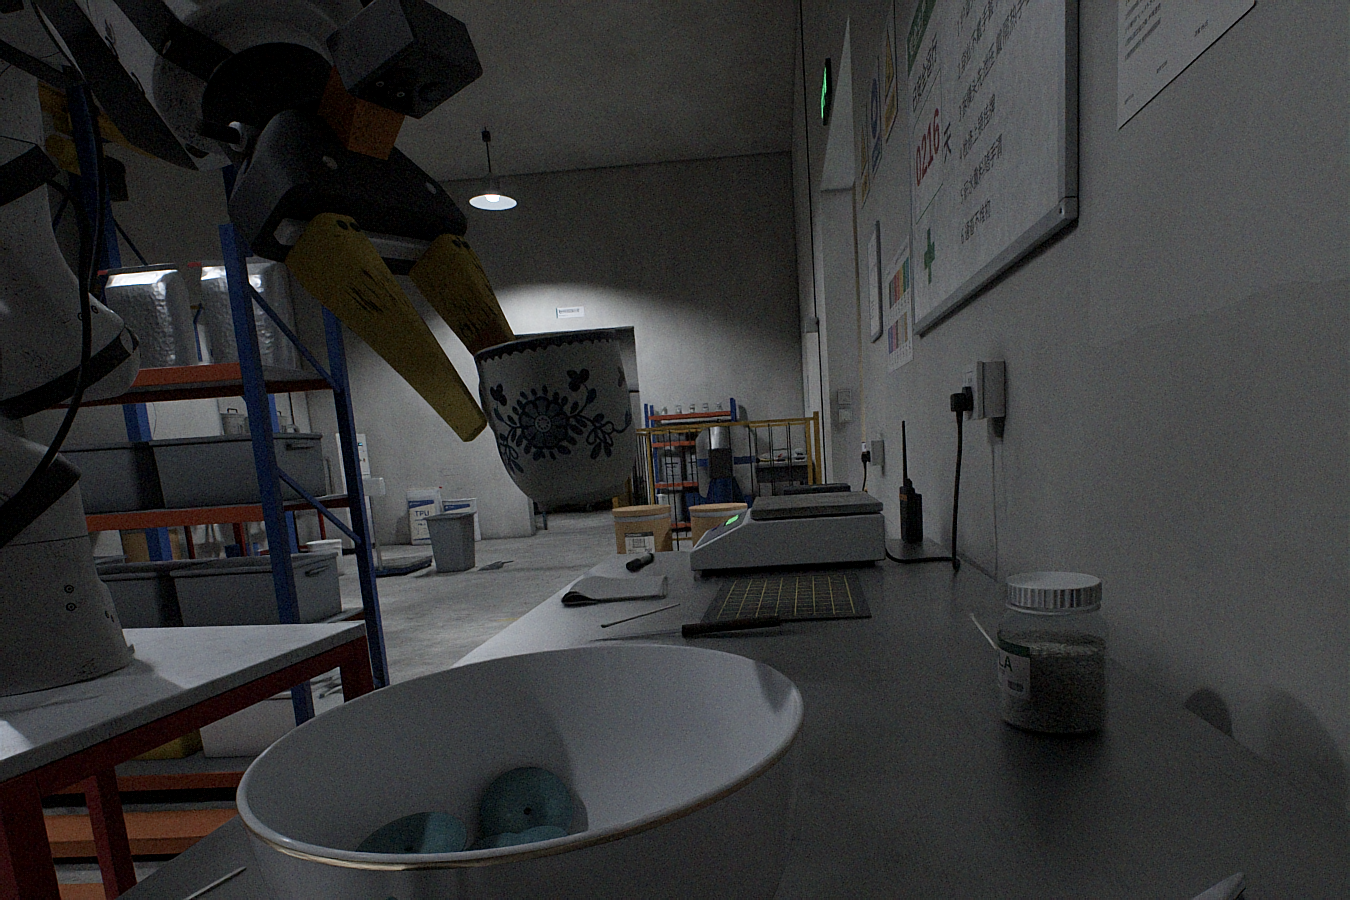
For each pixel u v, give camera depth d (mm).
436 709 409
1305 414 487
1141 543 721
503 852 221
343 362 2714
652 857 238
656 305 9446
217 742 2574
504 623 4922
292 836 312
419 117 343
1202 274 594
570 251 9399
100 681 744
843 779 509
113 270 2547
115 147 7149
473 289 365
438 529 7244
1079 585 545
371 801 370
